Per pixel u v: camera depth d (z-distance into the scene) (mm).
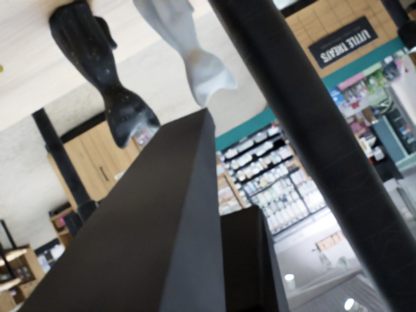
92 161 3913
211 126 110
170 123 115
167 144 101
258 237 119
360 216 177
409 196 9994
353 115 4334
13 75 446
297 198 10262
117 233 72
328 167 180
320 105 181
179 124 111
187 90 4725
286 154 9969
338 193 180
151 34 523
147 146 106
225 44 3998
